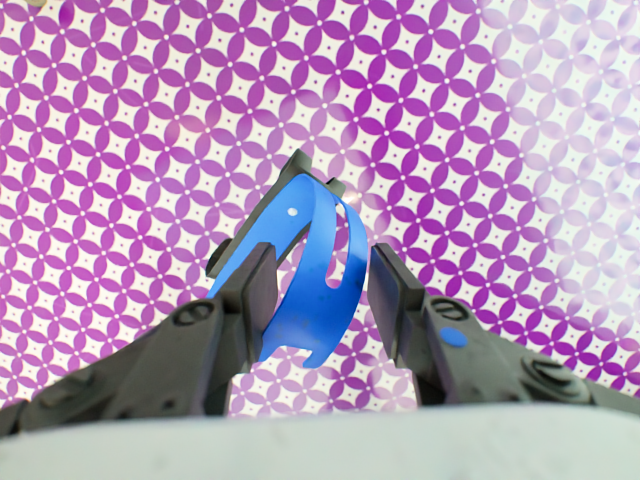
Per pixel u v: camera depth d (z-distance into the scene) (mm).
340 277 352
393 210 336
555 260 342
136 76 317
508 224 336
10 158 336
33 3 296
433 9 300
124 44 312
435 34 304
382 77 312
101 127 327
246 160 330
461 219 337
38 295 365
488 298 352
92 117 326
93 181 338
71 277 360
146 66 315
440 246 343
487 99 314
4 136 331
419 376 60
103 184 339
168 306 363
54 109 325
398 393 377
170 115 324
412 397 378
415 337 58
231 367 56
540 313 354
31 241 353
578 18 298
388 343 72
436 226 339
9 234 352
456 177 329
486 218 336
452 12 300
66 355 379
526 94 312
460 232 339
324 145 326
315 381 377
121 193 340
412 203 335
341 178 332
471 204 333
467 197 332
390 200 335
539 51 304
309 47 309
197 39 309
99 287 361
